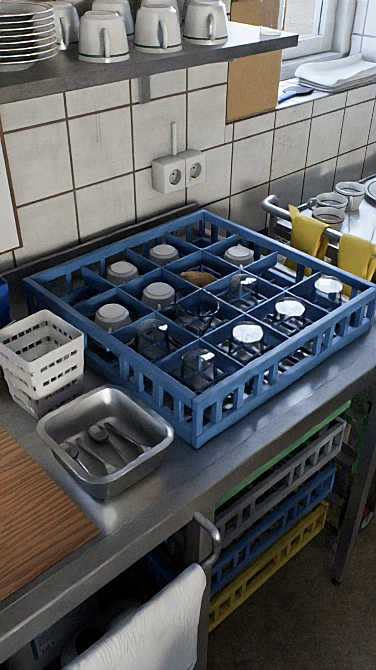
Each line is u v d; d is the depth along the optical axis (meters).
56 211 1.307
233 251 1.356
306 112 1.739
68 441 0.974
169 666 0.933
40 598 0.747
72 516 0.862
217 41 1.049
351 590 1.699
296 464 1.309
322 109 1.784
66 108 1.218
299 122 1.739
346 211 1.692
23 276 1.301
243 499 1.216
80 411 0.973
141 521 0.841
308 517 1.534
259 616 1.635
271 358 1.010
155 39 0.976
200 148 1.516
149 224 1.487
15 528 0.845
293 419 1.009
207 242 1.504
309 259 1.285
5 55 0.851
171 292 1.219
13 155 1.183
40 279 1.221
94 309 1.193
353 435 1.413
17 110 1.148
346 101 1.850
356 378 1.097
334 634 1.597
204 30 1.036
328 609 1.653
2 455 0.954
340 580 1.683
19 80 0.832
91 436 0.981
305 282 1.244
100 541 0.816
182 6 1.298
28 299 1.227
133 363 1.009
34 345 1.063
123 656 0.807
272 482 1.264
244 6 1.435
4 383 1.099
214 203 1.642
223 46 1.038
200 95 1.441
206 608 1.119
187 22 1.047
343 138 1.922
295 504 1.408
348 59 1.982
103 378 1.113
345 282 1.238
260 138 1.653
